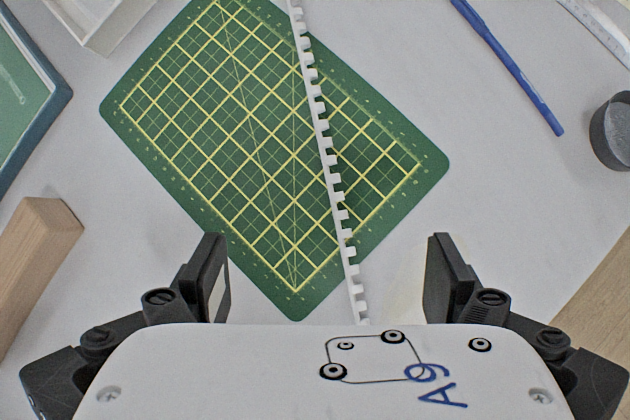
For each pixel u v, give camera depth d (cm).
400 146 38.1
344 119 38.8
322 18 39.5
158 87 41.6
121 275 42.2
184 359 9.5
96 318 42.6
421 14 38.1
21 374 10.8
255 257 39.9
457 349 9.7
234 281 40.4
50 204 40.5
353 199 38.6
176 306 13.1
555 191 36.1
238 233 40.1
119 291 42.2
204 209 40.7
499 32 37.0
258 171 39.9
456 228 37.5
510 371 8.8
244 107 40.2
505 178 36.9
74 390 10.5
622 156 33.9
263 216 39.8
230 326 11.0
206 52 40.9
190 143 41.0
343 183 38.8
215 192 40.5
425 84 38.0
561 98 36.0
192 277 14.2
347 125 38.8
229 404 8.0
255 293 40.1
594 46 35.4
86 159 43.0
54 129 43.8
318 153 39.1
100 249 42.6
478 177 37.2
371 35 38.8
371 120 38.5
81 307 42.9
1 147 43.8
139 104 41.9
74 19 43.3
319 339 10.3
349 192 38.7
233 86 40.4
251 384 8.6
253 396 8.3
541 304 36.2
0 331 40.3
